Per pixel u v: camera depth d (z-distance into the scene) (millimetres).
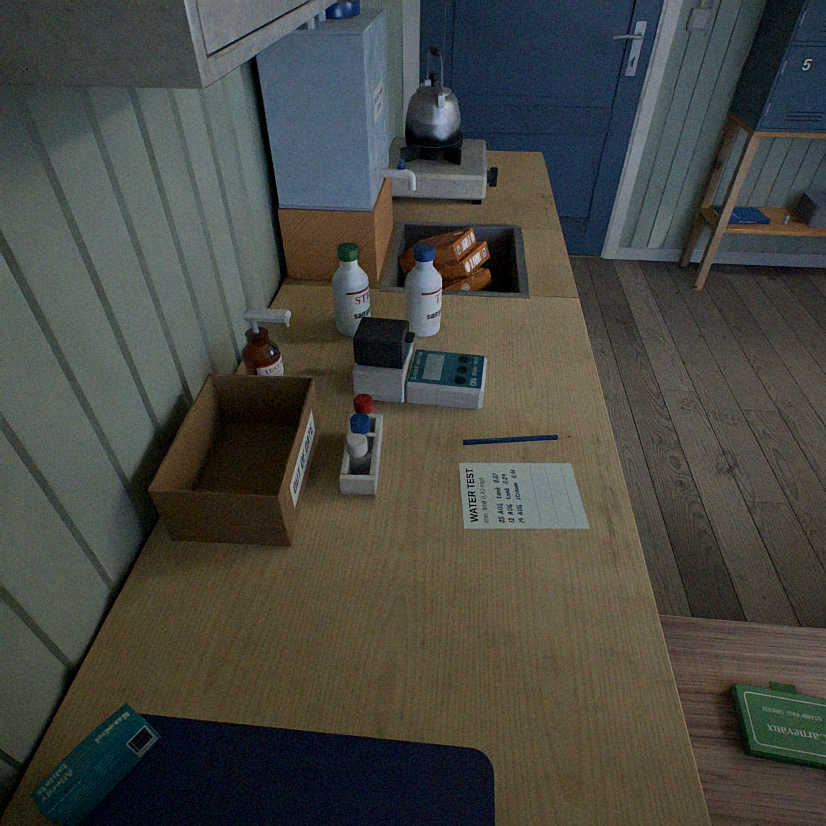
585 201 2886
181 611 584
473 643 558
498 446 763
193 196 743
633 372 2312
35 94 452
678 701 518
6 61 350
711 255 2681
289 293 1065
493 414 811
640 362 2363
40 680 500
